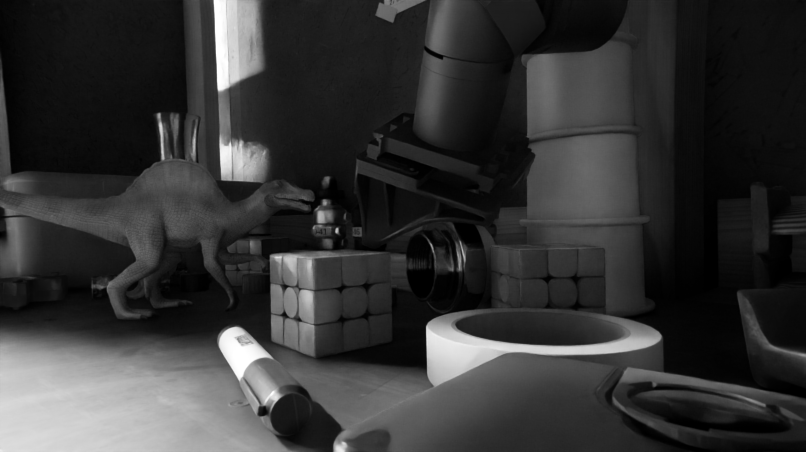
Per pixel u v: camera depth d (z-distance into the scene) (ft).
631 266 1.313
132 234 1.425
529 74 1.416
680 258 1.611
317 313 0.950
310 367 0.900
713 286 1.923
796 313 0.780
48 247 2.027
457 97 1.048
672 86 1.573
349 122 3.308
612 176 1.297
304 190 1.509
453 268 1.248
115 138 3.896
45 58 3.612
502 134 1.208
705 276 1.938
